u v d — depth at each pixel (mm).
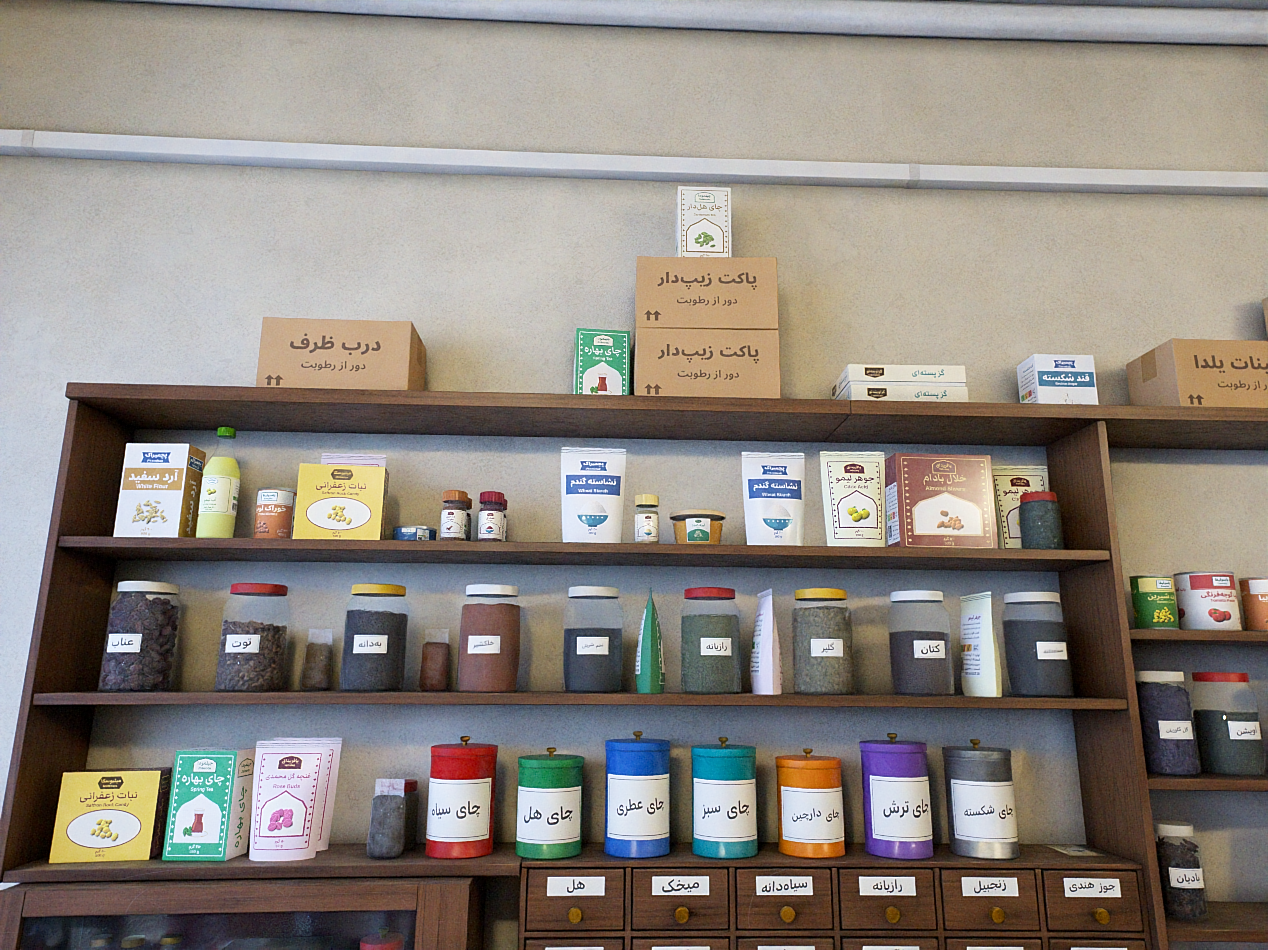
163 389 1690
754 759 1677
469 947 1518
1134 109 2187
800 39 2187
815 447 1960
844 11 2131
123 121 2052
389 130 2081
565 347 1984
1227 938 1584
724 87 2148
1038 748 1841
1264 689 1890
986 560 1743
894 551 1708
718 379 1789
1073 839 1805
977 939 1576
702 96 2140
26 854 1574
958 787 1683
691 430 1870
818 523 1923
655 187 2081
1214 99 2203
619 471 1770
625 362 1880
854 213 2091
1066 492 1890
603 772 1789
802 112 2143
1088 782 1794
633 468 1930
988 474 1807
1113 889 1603
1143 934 1593
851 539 1733
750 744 1815
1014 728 1847
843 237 2076
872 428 1846
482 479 1909
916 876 1591
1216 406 1826
